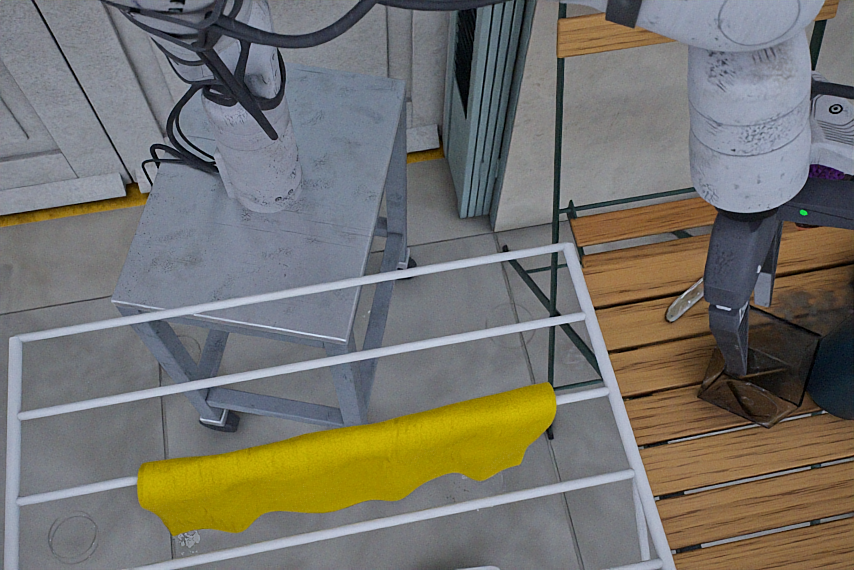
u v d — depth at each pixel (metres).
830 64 1.452
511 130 1.449
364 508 1.526
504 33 1.264
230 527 0.729
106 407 1.595
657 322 0.896
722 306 0.609
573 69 1.323
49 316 1.670
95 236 1.747
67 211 1.765
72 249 1.733
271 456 0.620
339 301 1.040
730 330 0.623
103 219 1.764
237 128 0.923
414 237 1.761
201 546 1.492
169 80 1.534
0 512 1.510
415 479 0.724
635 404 0.858
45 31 1.366
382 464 0.667
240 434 1.578
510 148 1.492
